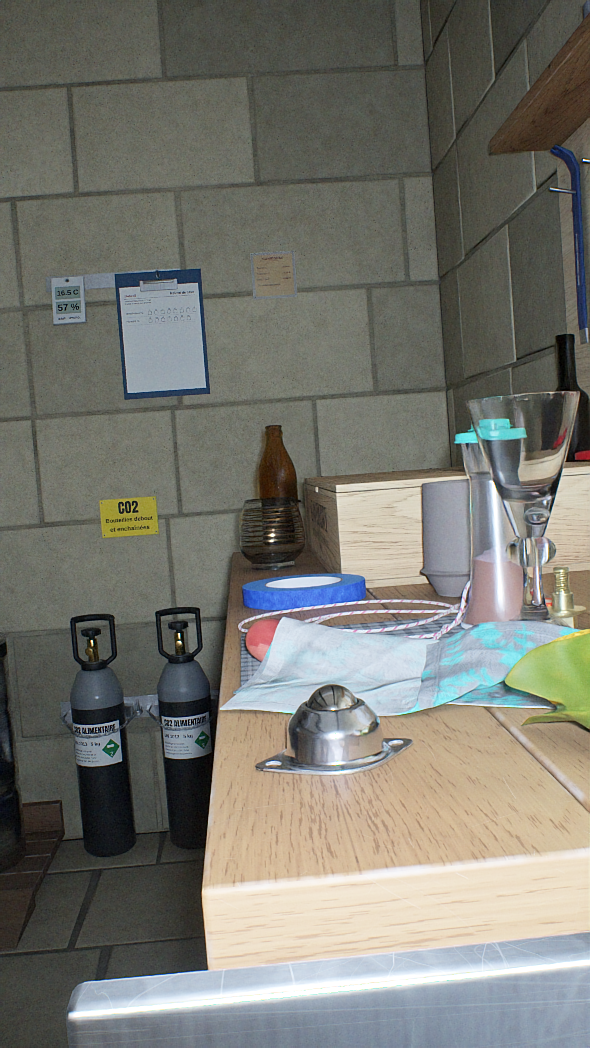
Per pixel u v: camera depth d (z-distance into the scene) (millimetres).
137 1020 182
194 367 2562
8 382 2554
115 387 2571
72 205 2536
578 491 1031
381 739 446
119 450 2581
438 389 2625
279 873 329
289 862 338
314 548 1406
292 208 2570
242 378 2589
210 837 366
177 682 2478
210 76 2541
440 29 2363
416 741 469
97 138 2529
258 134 2553
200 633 2550
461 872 326
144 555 2601
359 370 2605
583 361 1512
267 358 2589
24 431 2564
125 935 2065
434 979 186
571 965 187
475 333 2263
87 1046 182
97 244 2546
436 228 2588
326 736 431
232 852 350
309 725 437
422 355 2613
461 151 2258
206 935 323
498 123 1941
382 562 1023
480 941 328
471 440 713
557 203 1637
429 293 2603
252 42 2538
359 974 187
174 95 2534
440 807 379
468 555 898
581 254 1452
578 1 1465
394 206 2585
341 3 2545
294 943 324
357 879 324
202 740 2495
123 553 2598
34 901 2224
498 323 2062
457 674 544
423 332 2609
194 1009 183
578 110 1376
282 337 2588
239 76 2545
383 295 2597
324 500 1168
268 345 2588
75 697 2475
